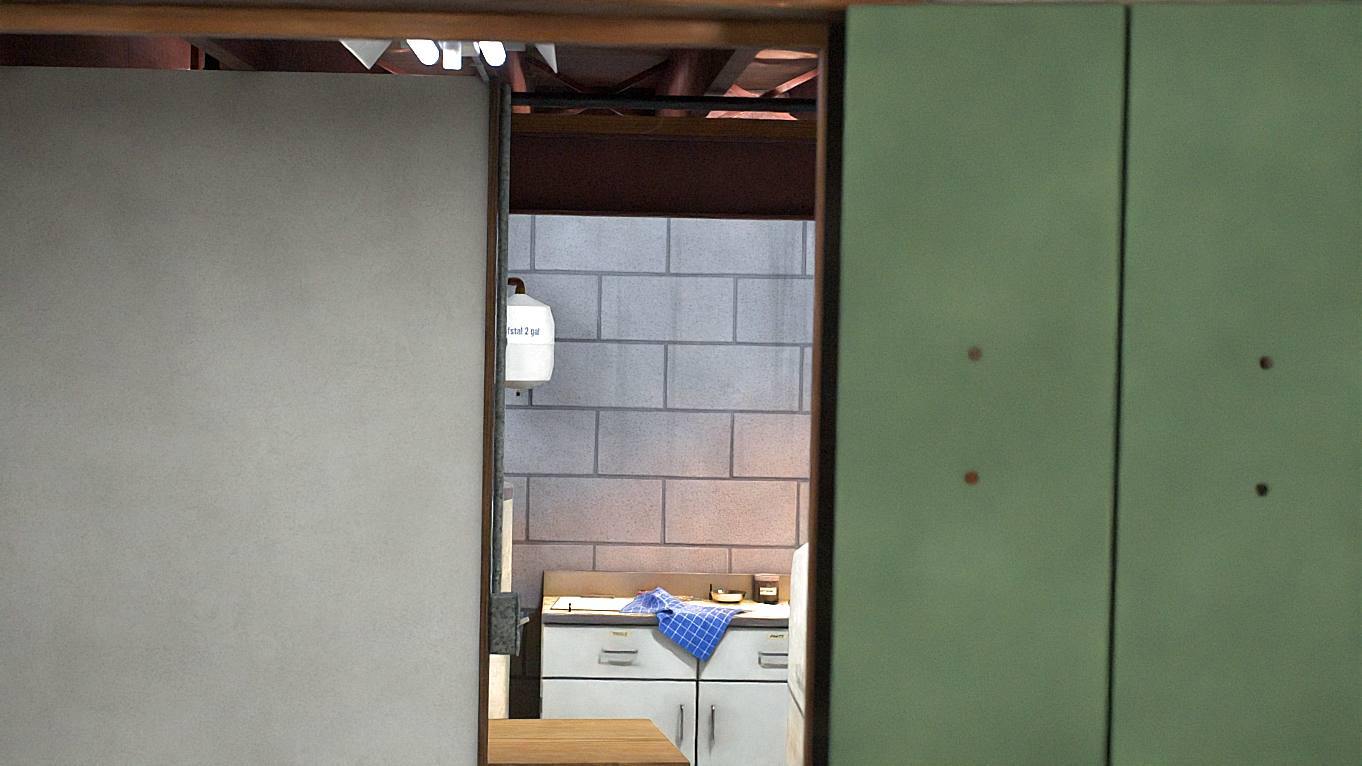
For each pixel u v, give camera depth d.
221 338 4.878
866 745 1.412
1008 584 1.388
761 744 8.229
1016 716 1.389
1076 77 1.371
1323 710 1.343
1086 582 1.377
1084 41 1.369
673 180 6.082
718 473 8.621
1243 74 1.346
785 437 8.624
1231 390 1.352
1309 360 1.341
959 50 1.388
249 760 4.907
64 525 4.880
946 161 1.392
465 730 4.919
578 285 8.583
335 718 4.910
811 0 1.478
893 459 1.404
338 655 4.906
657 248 8.589
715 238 8.593
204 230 4.870
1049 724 1.384
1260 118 1.344
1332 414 1.338
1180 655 1.363
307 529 4.896
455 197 4.884
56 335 4.867
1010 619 1.389
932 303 1.396
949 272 1.393
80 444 4.876
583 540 8.614
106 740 4.896
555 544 8.615
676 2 1.476
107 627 4.889
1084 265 1.373
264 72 4.864
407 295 4.887
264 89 4.865
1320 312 1.338
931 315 1.396
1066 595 1.380
